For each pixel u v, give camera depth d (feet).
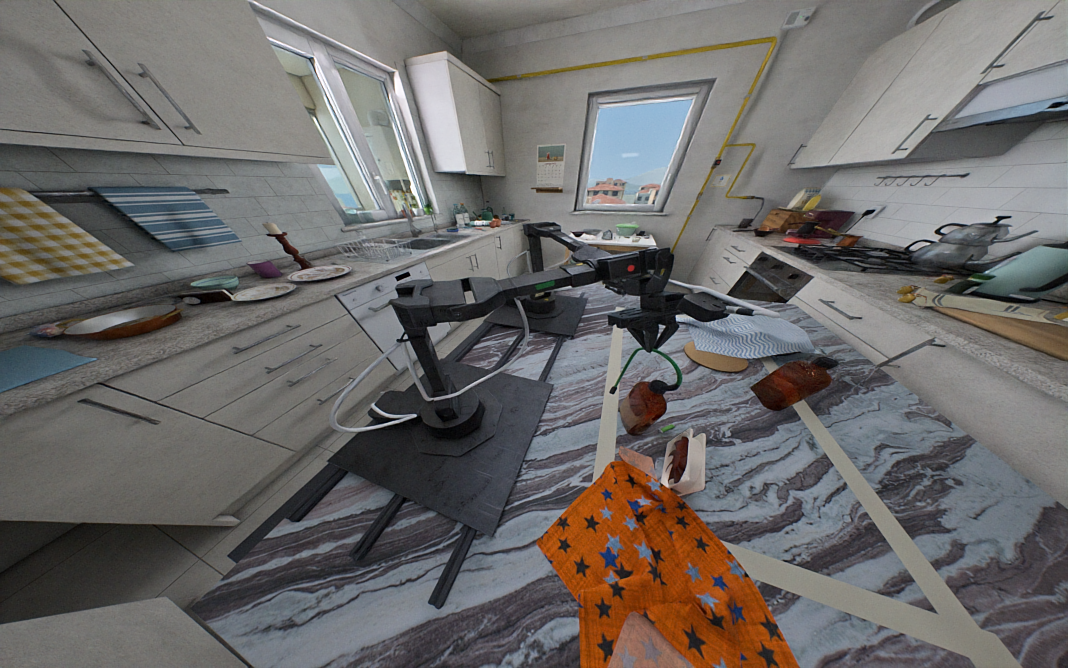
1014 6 2.886
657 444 1.668
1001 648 0.925
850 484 1.433
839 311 2.992
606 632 0.966
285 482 3.279
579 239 7.776
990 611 1.006
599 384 2.176
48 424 1.670
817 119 5.537
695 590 1.050
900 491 1.398
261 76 2.663
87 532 2.823
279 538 1.243
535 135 7.344
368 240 5.324
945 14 3.601
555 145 7.370
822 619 0.992
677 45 5.361
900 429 1.747
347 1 3.990
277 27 3.449
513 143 7.669
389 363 4.509
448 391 1.378
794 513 1.311
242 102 2.586
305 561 1.165
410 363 1.048
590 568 1.130
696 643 0.936
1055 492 1.502
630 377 2.250
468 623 0.994
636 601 1.027
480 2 4.945
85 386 1.713
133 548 2.692
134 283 2.818
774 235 5.943
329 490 1.426
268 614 1.021
